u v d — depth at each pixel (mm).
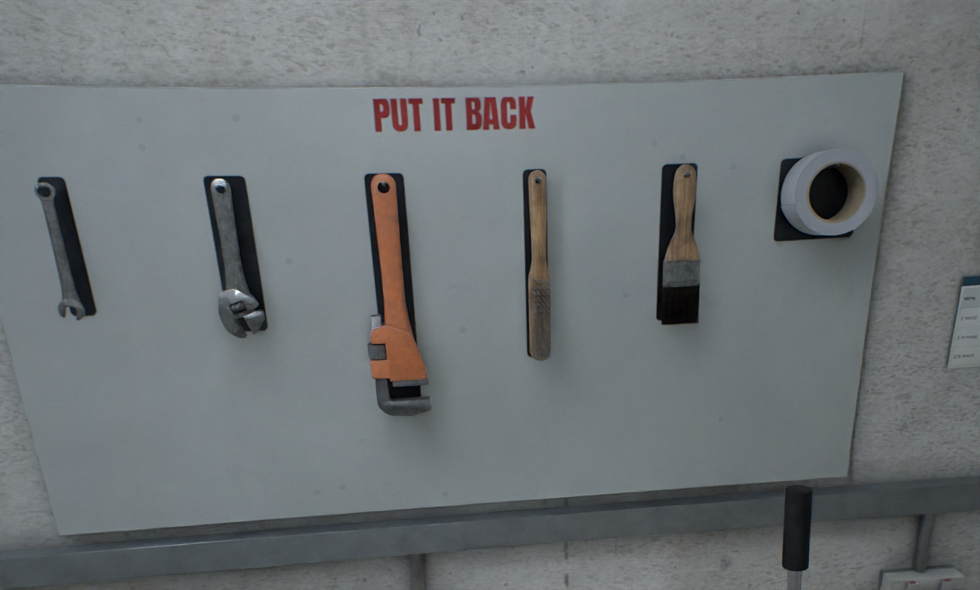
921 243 1433
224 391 1353
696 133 1304
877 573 1662
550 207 1314
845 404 1500
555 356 1401
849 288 1424
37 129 1195
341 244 1295
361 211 1282
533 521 1493
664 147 1305
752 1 1268
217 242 1273
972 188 1411
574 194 1312
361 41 1221
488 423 1428
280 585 1509
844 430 1519
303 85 1231
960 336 1497
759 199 1352
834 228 1315
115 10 1174
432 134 1257
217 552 1438
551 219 1321
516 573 1561
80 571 1420
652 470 1499
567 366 1410
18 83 1191
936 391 1535
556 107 1265
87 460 1366
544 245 1296
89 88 1185
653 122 1290
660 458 1493
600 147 1293
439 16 1222
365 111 1235
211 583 1490
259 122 1223
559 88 1257
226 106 1212
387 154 1258
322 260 1300
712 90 1285
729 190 1341
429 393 1396
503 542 1501
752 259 1385
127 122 1204
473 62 1248
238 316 1272
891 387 1521
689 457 1499
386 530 1463
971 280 1462
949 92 1351
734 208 1352
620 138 1292
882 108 1327
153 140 1216
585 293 1369
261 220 1269
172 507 1411
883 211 1405
